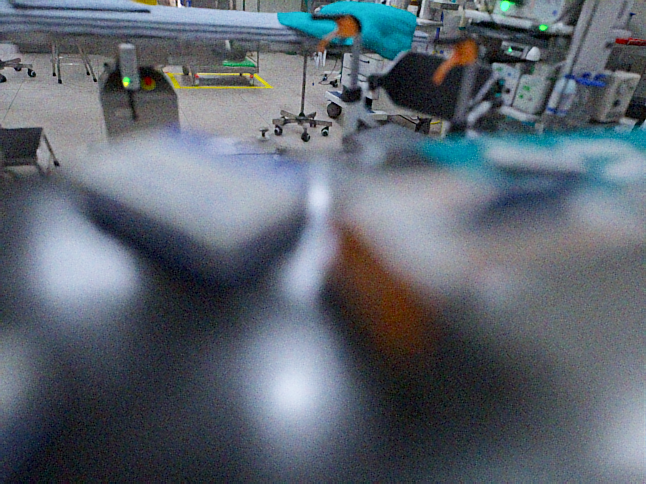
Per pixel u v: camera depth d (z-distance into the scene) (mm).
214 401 255
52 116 3076
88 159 419
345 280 340
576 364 184
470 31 2224
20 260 349
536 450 169
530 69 2104
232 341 296
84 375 261
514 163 638
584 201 356
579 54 1892
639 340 201
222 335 300
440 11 3051
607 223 324
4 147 1998
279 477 220
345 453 235
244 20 2029
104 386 256
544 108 2040
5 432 215
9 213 406
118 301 319
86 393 251
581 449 151
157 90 2055
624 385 177
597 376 179
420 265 251
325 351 297
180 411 247
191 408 249
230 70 4228
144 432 234
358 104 1692
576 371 181
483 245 278
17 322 292
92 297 320
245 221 349
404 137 1711
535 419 168
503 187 312
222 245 336
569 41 1869
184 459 223
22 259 350
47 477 209
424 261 255
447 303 207
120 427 235
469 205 294
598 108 2001
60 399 246
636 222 330
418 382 240
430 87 1708
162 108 2092
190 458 224
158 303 321
